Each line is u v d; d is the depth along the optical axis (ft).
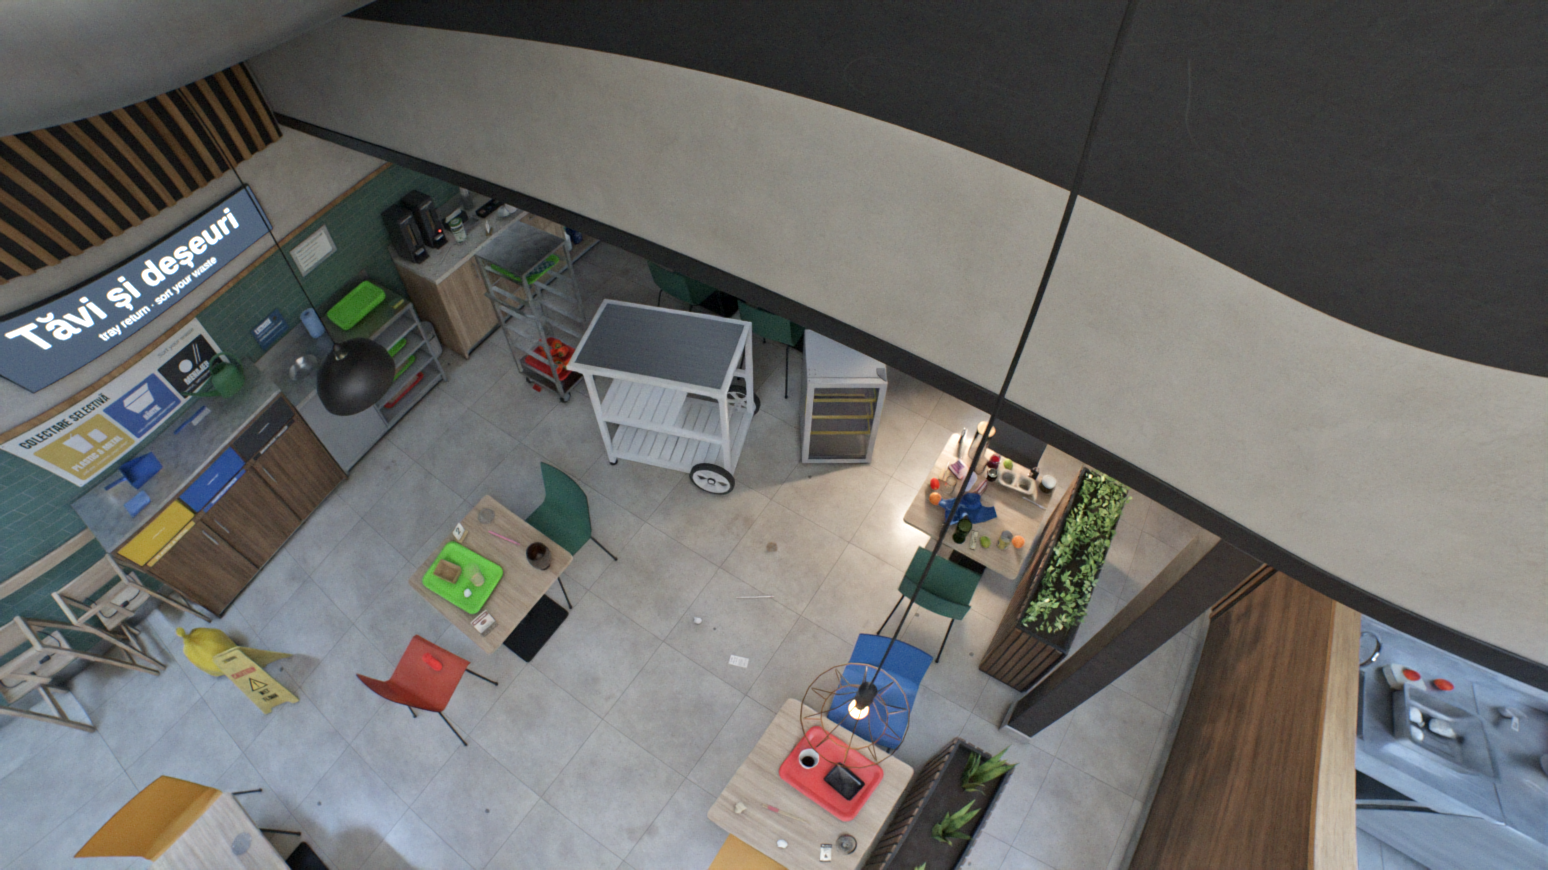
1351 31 2.920
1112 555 14.232
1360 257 3.515
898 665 11.206
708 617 13.848
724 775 12.011
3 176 9.047
